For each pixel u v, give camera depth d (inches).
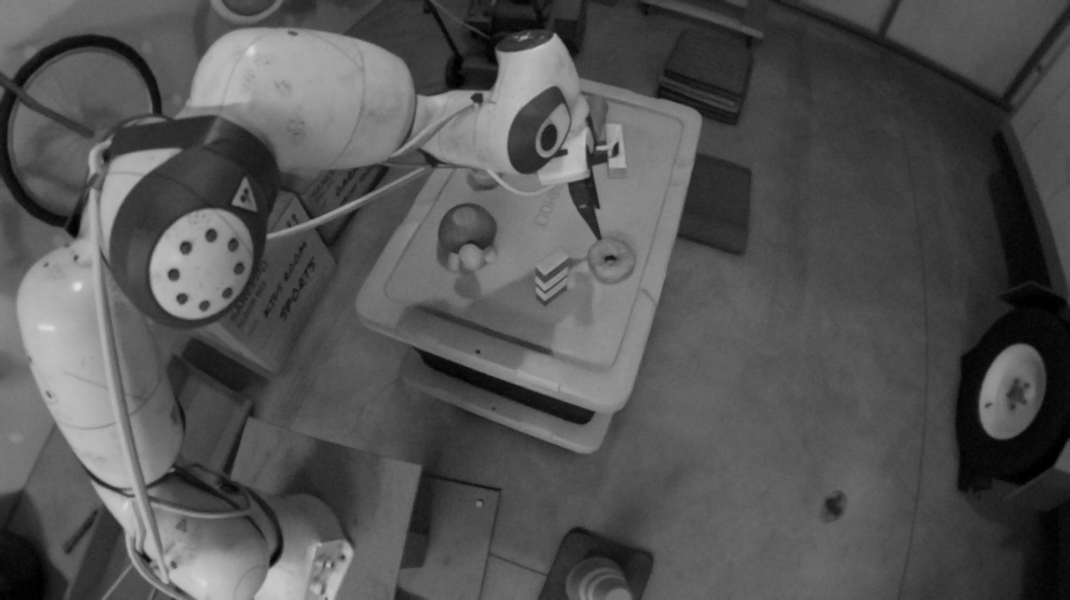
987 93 95.45
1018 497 36.27
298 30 11.40
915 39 98.25
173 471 14.62
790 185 76.03
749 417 57.34
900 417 55.64
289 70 10.68
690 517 51.69
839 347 61.43
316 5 89.12
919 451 52.87
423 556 49.01
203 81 9.85
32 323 7.69
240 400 57.55
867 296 65.33
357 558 25.81
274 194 11.16
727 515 51.48
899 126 86.24
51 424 54.42
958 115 91.05
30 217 45.35
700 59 80.36
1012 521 45.37
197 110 10.01
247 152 9.80
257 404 58.71
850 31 106.64
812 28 104.98
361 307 34.34
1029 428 38.02
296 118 11.35
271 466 28.47
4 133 31.68
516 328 34.07
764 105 86.47
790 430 56.14
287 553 20.96
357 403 59.13
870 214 73.30
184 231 8.26
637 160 41.66
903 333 62.00
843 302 64.93
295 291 60.38
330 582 24.61
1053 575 40.01
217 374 60.69
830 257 68.86
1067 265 43.27
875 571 45.62
